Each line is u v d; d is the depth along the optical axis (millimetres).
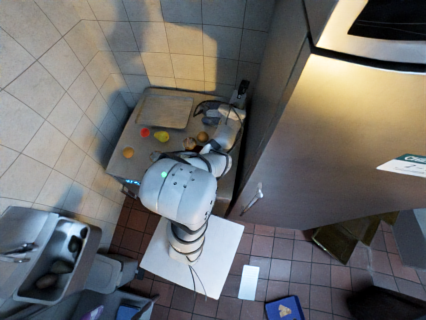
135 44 1018
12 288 783
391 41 188
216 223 934
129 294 1284
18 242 798
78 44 925
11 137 706
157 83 1301
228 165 572
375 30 180
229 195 984
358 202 698
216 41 932
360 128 325
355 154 405
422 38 181
